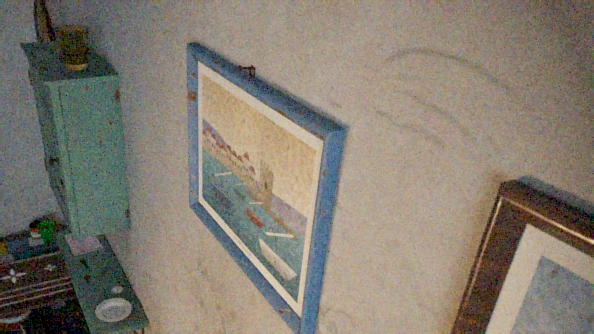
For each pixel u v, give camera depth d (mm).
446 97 436
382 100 501
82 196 1477
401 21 463
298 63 614
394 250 529
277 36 643
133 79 1241
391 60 482
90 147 1417
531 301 400
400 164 497
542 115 369
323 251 637
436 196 465
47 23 2053
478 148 418
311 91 601
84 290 1755
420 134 468
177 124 1030
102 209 1523
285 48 632
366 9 498
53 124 1386
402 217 509
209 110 861
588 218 350
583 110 346
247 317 909
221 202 896
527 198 373
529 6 364
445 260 472
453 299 473
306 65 600
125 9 1182
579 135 351
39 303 2437
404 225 508
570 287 371
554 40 354
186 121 982
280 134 671
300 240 681
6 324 2833
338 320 648
